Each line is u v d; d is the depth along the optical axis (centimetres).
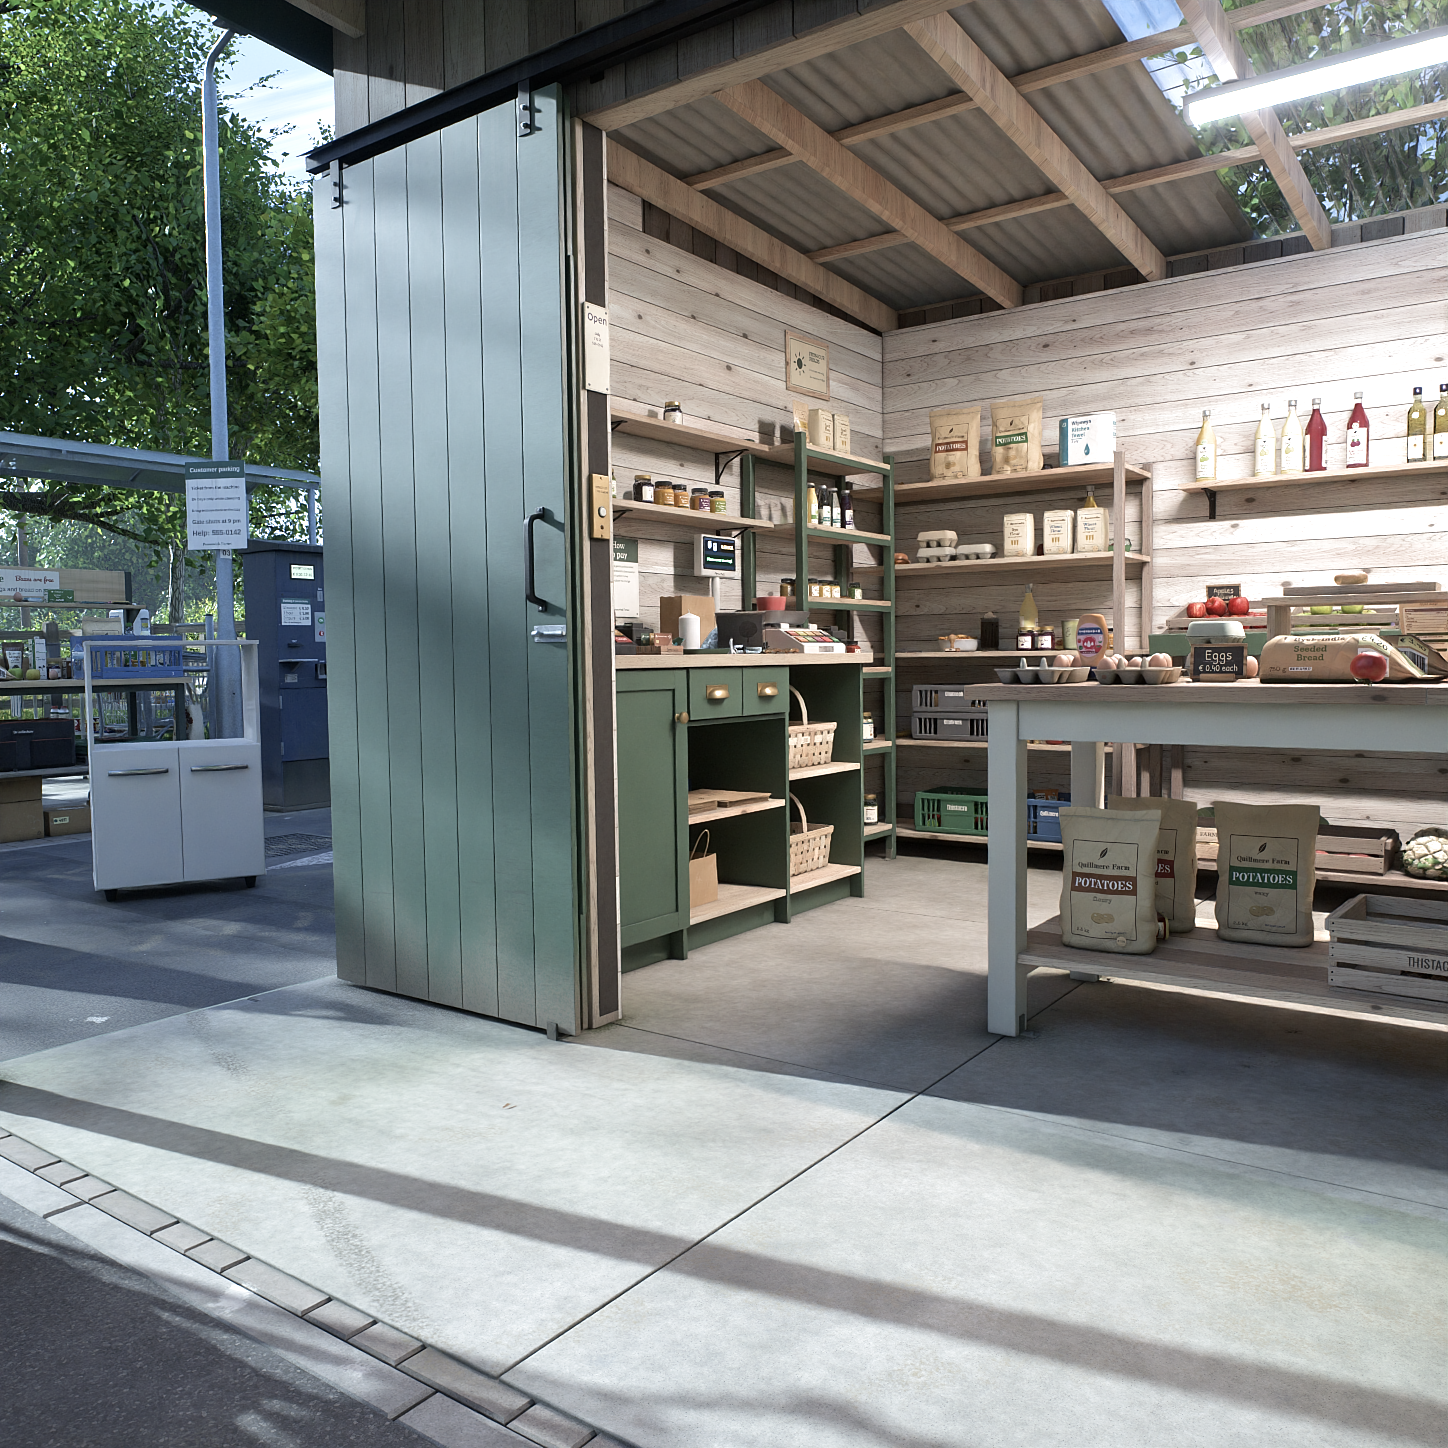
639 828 327.5
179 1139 219.8
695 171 425.9
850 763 429.1
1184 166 407.4
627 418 383.2
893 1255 174.2
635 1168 205.4
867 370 544.6
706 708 350.1
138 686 642.1
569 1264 172.9
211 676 751.9
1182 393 477.5
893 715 511.0
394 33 306.3
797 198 448.0
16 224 1062.2
